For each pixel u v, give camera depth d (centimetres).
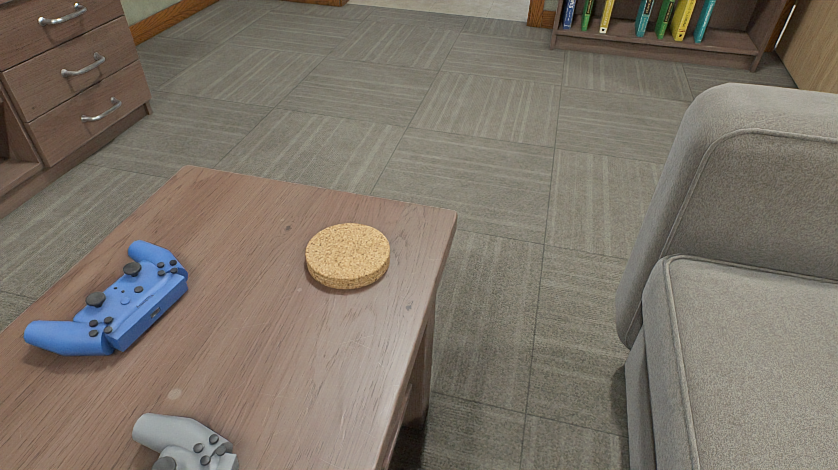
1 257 127.9
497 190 153.6
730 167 64.8
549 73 218.5
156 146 168.4
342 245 63.1
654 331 65.7
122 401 48.6
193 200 72.3
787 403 52.3
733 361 56.8
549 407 99.6
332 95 198.9
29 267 125.5
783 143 62.3
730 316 61.8
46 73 140.6
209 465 41.2
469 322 115.2
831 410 52.0
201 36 242.7
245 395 49.3
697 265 69.4
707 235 71.6
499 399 100.7
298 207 71.5
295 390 49.8
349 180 156.0
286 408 48.4
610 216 145.2
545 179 158.5
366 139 174.4
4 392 49.1
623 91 206.7
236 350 53.2
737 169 64.7
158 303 54.8
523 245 135.1
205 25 253.9
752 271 68.5
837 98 66.3
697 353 58.4
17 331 54.5
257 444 45.7
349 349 53.6
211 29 249.9
